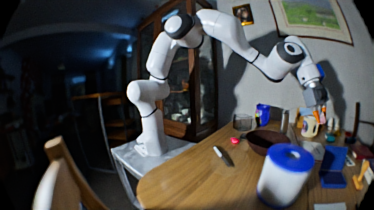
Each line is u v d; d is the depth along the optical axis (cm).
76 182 12.0
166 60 48.3
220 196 20.5
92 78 487.6
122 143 189.8
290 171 12.3
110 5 111.1
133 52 213.0
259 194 17.9
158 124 57.4
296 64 24.3
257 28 68.2
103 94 108.3
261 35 67.8
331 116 39.5
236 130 59.3
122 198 82.1
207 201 19.6
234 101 94.2
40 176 55.6
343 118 30.6
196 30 38.1
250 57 38.5
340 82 30.5
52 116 287.9
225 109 101.0
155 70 49.1
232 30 31.7
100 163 131.9
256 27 68.4
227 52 90.3
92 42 213.0
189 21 33.9
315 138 33.7
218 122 107.7
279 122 64.6
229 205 17.7
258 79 77.7
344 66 24.6
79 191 11.6
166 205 18.8
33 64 124.8
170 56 48.4
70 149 150.1
